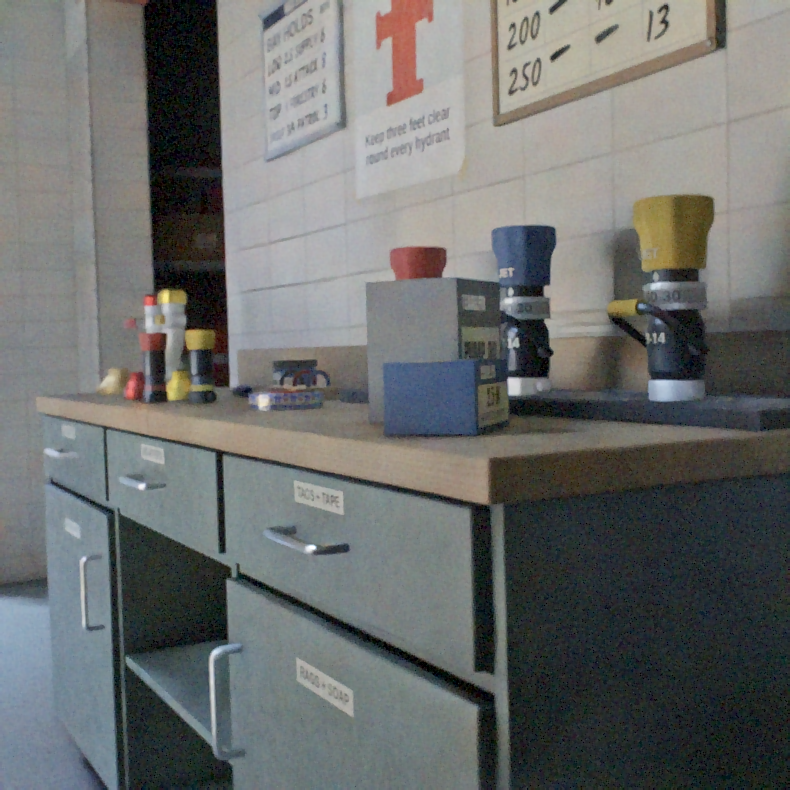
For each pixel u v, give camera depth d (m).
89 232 4.436
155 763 2.118
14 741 2.705
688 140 1.416
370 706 1.101
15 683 3.189
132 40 4.462
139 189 4.491
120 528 2.075
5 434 4.604
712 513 1.010
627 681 0.967
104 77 4.413
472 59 1.863
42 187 4.650
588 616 0.945
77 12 4.452
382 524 1.059
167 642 2.124
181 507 1.646
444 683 0.987
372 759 1.102
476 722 0.922
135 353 4.500
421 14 2.002
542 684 0.924
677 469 0.976
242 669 1.436
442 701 0.971
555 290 1.683
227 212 2.976
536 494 0.903
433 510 0.970
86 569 2.114
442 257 1.761
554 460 0.911
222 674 1.939
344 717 1.158
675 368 1.230
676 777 0.998
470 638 0.924
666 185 1.456
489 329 1.338
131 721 2.094
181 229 4.943
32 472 4.659
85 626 2.114
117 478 1.991
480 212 1.859
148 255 4.515
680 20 1.401
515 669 0.910
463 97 1.888
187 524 1.623
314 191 2.461
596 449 0.934
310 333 2.516
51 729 2.785
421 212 2.038
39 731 2.772
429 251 1.741
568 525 0.932
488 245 1.842
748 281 1.336
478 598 0.921
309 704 1.241
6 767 2.534
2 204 4.575
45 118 4.649
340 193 2.342
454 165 1.924
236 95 2.872
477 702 0.932
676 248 1.219
